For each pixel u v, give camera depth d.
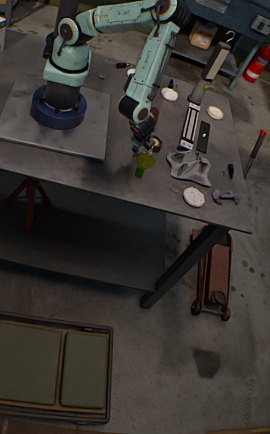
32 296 1.584
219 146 1.263
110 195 0.971
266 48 3.249
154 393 1.510
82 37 0.827
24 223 1.539
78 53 0.875
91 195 1.747
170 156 1.121
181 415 1.487
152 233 1.738
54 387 1.305
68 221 1.620
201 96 1.333
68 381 1.319
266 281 2.087
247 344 1.801
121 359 1.554
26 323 1.506
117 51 3.013
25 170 0.924
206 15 2.676
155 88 0.710
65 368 1.346
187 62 3.311
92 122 1.092
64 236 1.570
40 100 0.994
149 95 0.707
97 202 1.735
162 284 1.496
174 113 1.287
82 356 1.394
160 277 1.540
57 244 1.536
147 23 0.701
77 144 1.018
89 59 0.967
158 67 0.694
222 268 1.863
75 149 1.004
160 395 1.513
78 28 0.806
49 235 1.548
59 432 1.295
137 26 0.725
